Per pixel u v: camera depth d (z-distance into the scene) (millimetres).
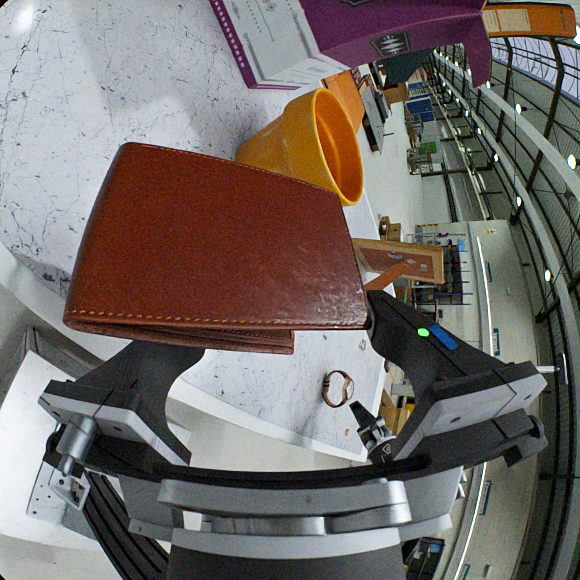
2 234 98
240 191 99
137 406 58
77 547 248
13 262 108
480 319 6572
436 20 157
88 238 63
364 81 3833
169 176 85
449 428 57
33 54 78
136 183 77
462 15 138
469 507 3817
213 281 78
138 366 80
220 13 226
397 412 2480
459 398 54
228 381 282
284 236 101
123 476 54
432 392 57
